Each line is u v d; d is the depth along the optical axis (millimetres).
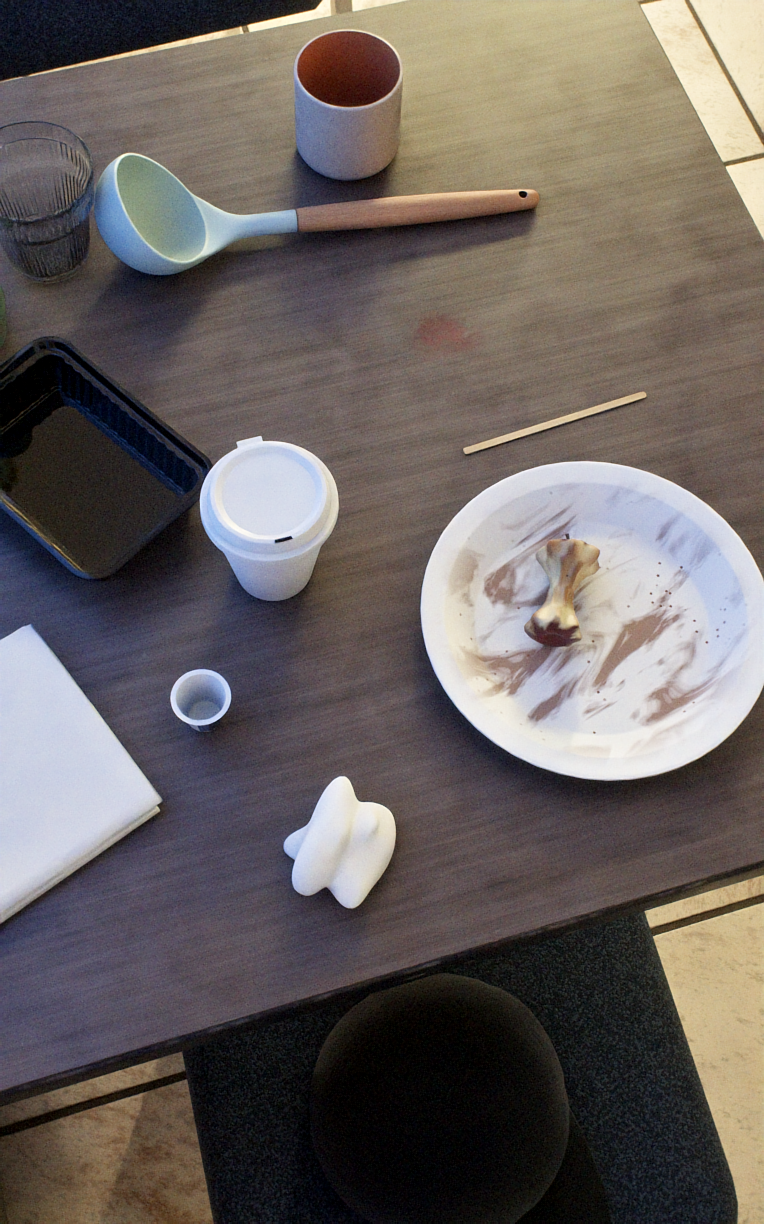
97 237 1109
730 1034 1598
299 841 897
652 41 1211
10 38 1433
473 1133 990
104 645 962
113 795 904
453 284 1097
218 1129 1103
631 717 946
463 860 904
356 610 977
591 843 911
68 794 903
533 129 1166
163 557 991
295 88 1086
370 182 1139
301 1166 1088
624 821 917
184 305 1083
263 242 1111
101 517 1003
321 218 1095
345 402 1049
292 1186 1082
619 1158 1095
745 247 1119
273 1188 1081
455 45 1204
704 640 971
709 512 991
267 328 1076
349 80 1144
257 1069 1117
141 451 1019
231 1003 863
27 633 952
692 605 982
